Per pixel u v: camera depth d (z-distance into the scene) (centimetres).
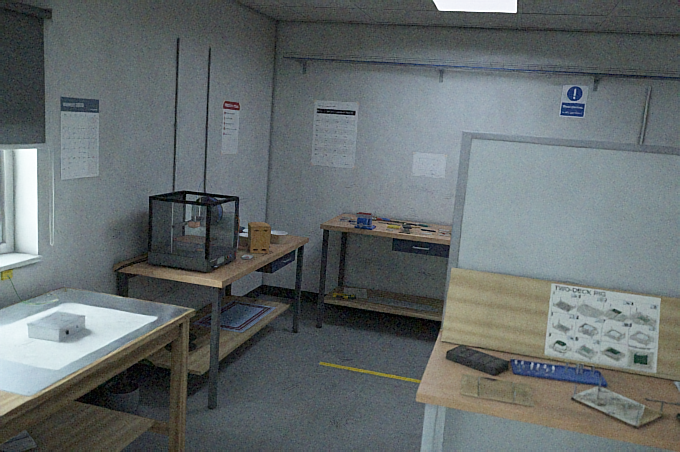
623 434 190.6
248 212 546.7
